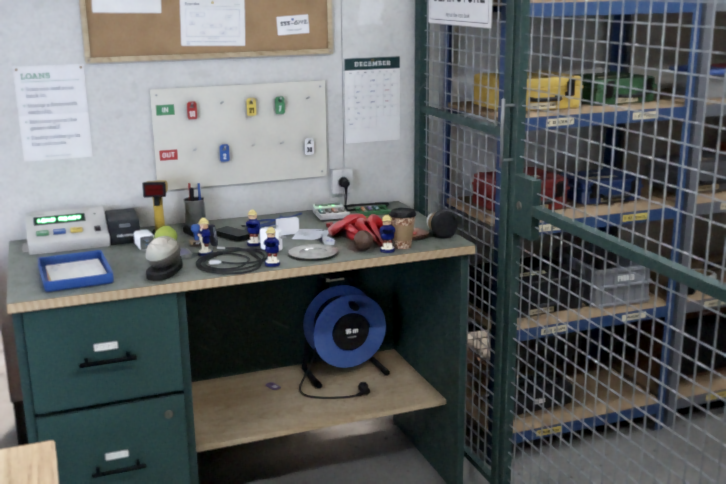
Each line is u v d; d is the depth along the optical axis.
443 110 3.039
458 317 2.833
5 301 2.878
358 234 2.664
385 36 3.105
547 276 3.197
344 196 3.213
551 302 3.142
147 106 2.876
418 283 3.112
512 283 2.687
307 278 3.204
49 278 2.440
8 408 3.656
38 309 2.308
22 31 2.687
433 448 3.150
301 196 3.149
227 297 3.112
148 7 2.787
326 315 3.051
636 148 3.616
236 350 3.178
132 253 2.680
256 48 2.943
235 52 2.917
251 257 2.628
